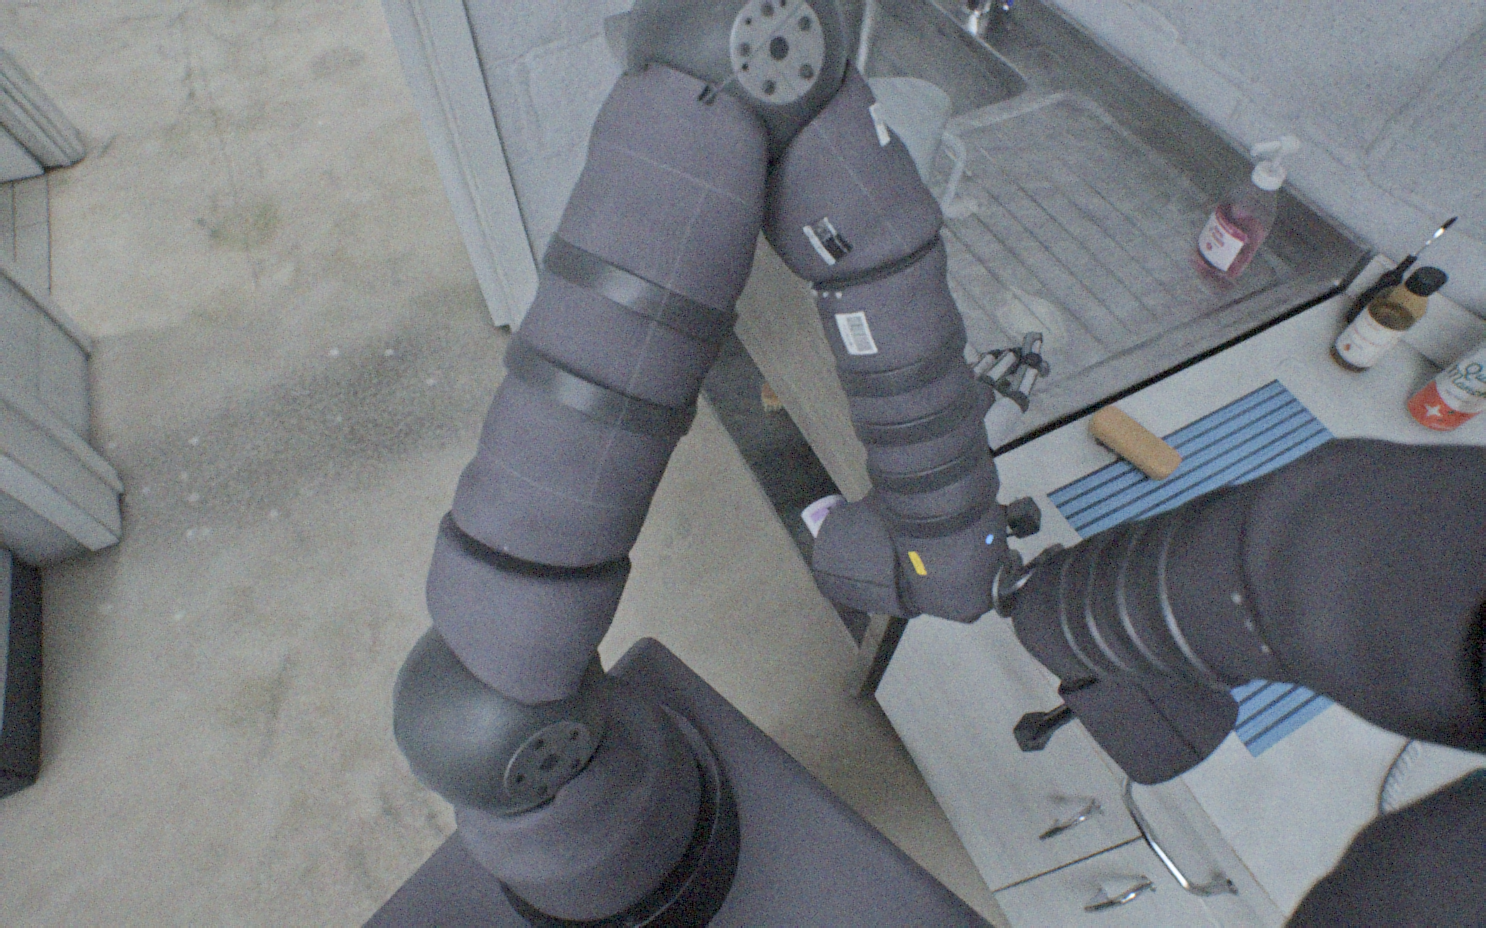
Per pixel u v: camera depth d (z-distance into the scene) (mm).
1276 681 260
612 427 364
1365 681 191
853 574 560
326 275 2296
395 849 1473
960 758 1240
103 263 2351
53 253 2380
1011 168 1128
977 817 1269
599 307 350
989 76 1310
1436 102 849
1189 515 303
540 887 456
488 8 1337
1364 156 919
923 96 1481
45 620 1725
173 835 1482
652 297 348
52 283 2309
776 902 545
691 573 1771
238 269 2318
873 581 551
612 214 344
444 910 543
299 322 2198
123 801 1516
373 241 2369
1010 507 568
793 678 1640
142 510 1878
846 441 1094
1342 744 686
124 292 2281
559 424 363
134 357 2142
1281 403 890
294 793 1527
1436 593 168
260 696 1632
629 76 345
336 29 3038
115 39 3046
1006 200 1091
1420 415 864
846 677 1640
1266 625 232
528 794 415
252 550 1817
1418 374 911
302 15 3110
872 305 409
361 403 2042
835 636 1687
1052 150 1145
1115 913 951
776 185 378
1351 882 183
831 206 373
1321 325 954
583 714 422
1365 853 179
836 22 342
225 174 2565
